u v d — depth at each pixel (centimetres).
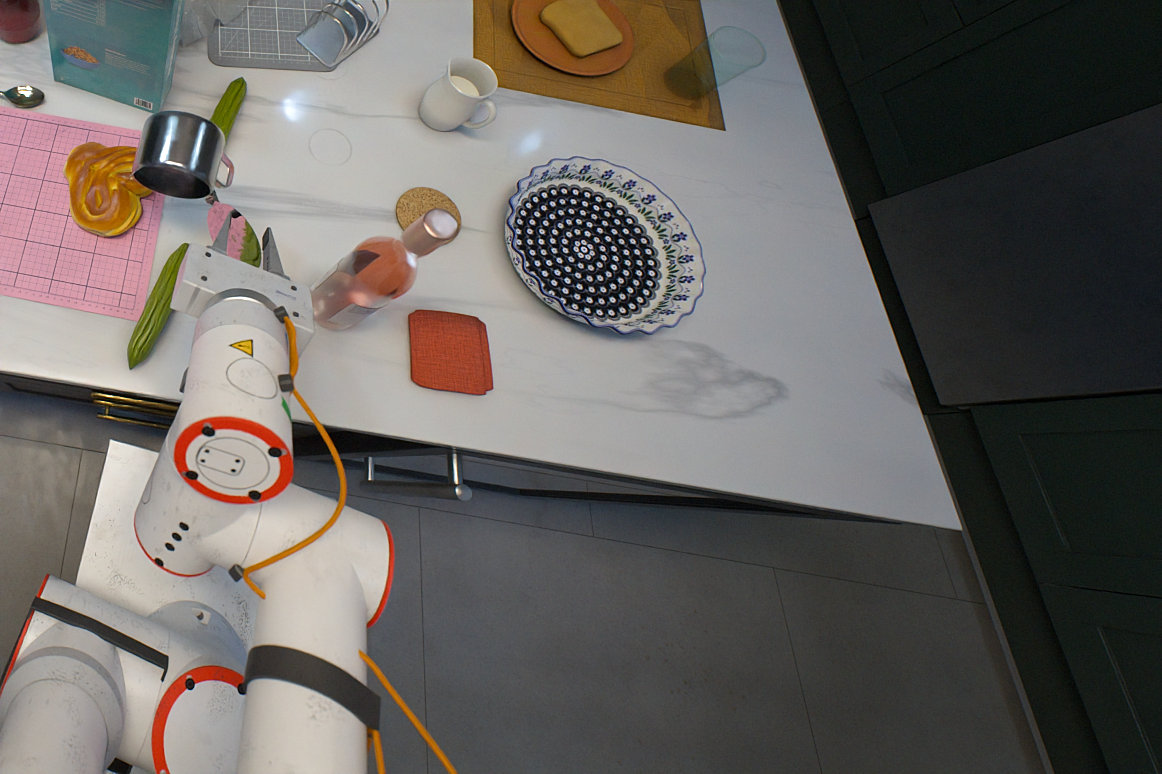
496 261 86.2
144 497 48.7
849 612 148.4
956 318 157.6
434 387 78.1
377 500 156.4
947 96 168.0
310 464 159.6
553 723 138.6
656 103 97.2
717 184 91.8
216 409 39.1
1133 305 129.9
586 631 145.8
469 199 90.0
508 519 155.2
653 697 140.9
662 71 99.8
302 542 42.7
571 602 148.2
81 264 84.6
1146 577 124.0
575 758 136.1
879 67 184.5
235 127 94.3
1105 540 130.2
